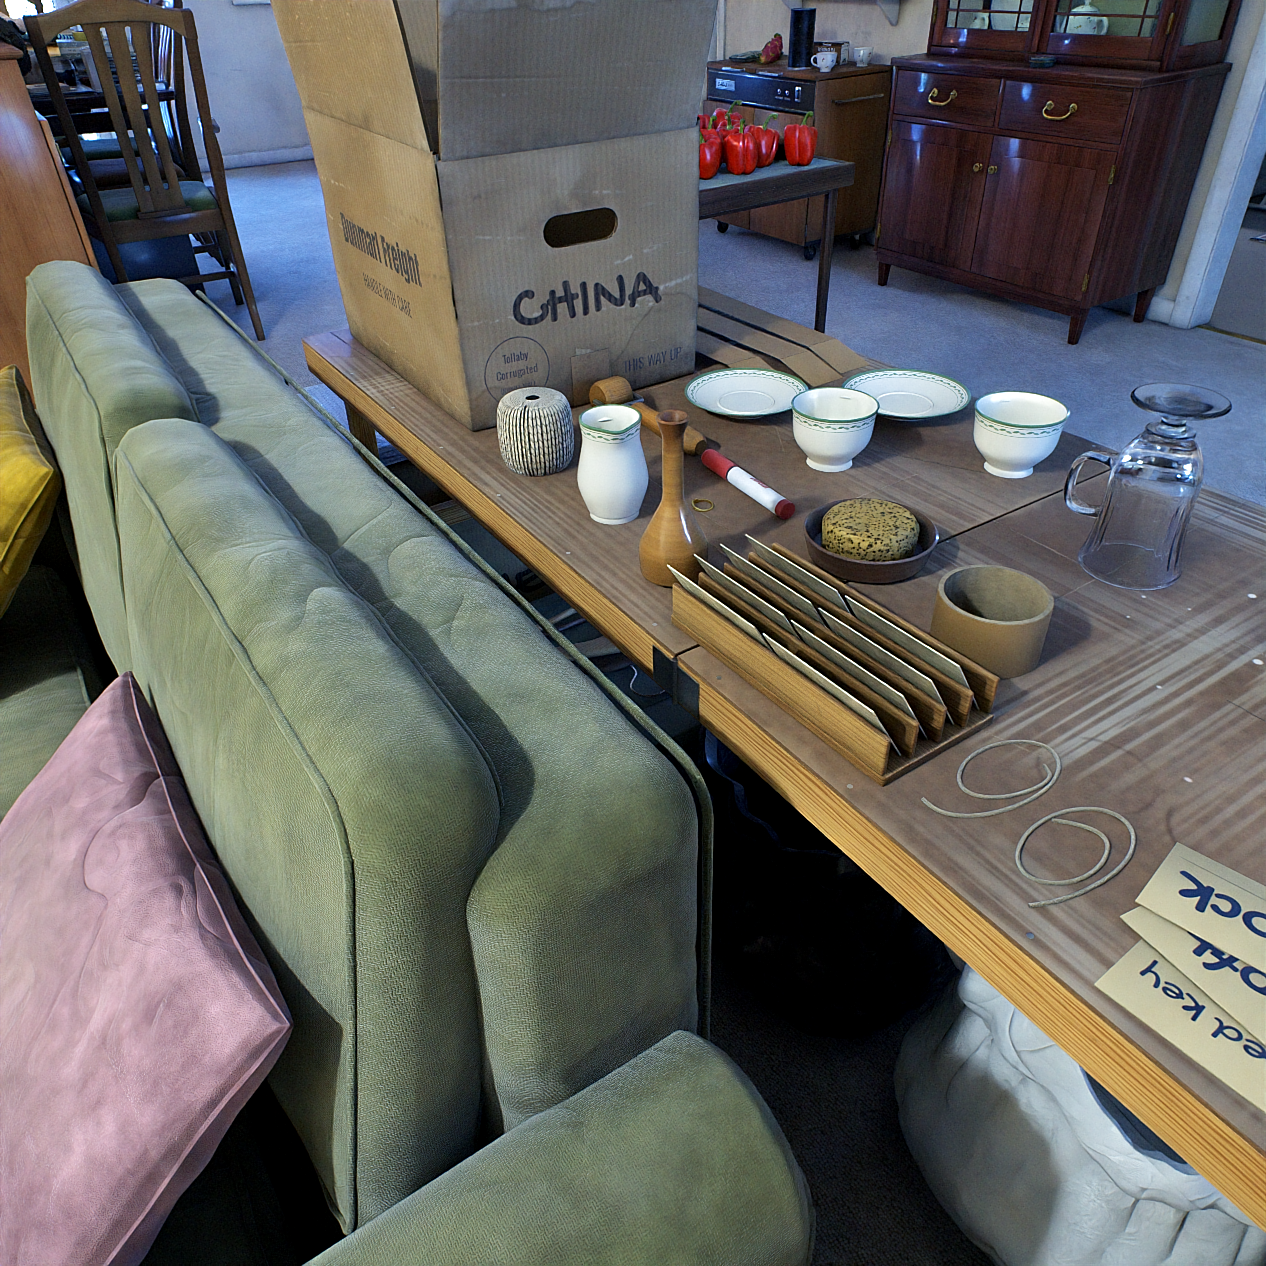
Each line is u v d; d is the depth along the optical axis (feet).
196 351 3.705
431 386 3.681
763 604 2.232
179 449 2.587
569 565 2.753
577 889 1.684
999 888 1.787
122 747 2.286
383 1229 1.764
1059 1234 3.003
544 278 3.354
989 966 1.778
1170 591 2.558
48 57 9.540
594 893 1.708
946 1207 3.465
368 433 4.503
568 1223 1.721
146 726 2.392
